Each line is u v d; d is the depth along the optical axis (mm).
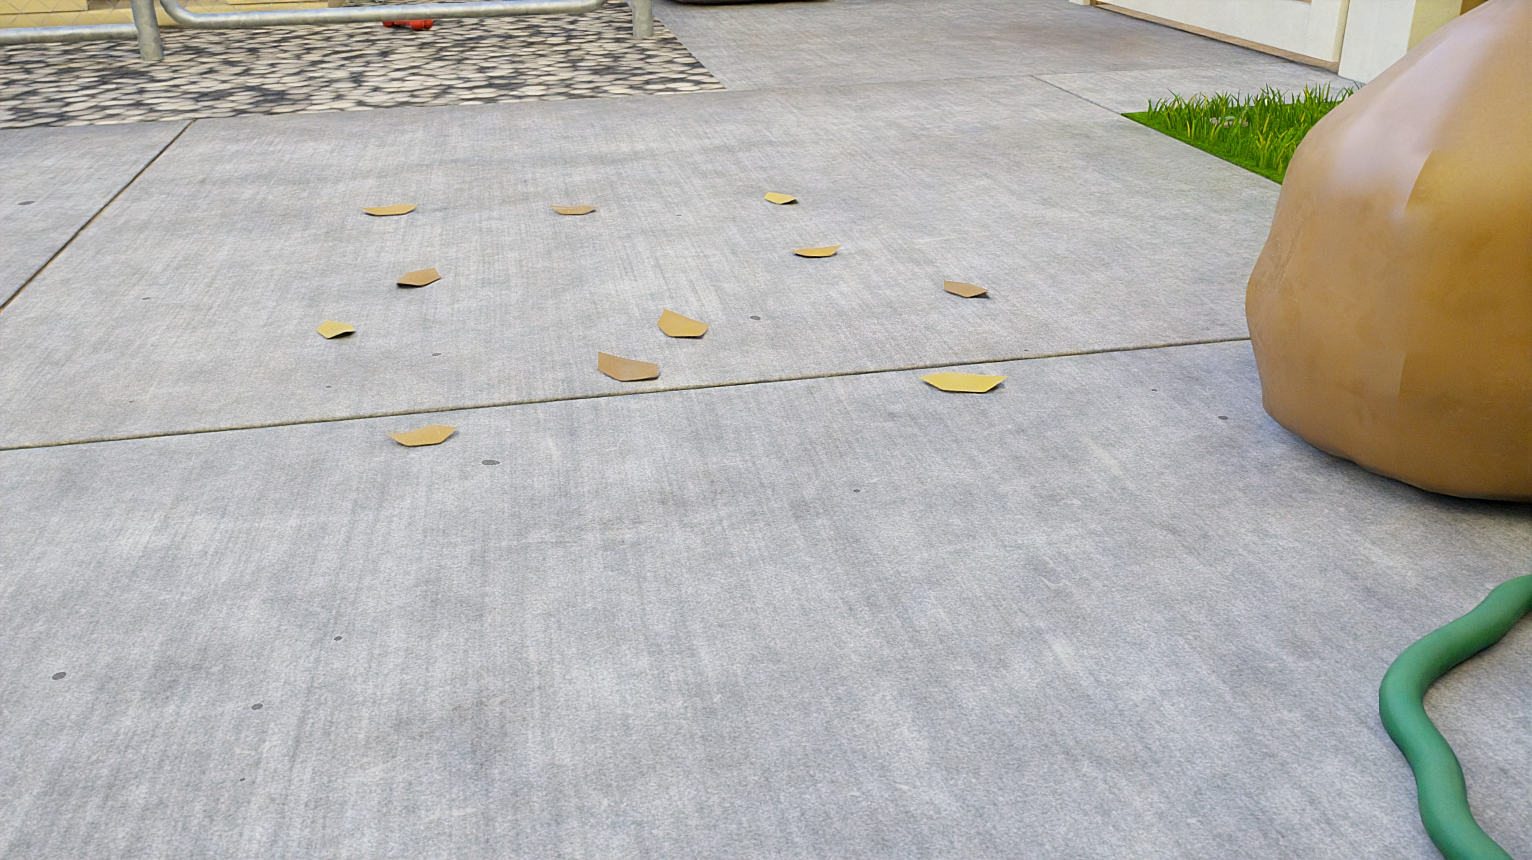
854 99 2265
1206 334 1189
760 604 785
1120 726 672
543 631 763
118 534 879
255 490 935
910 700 696
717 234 1514
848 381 1102
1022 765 646
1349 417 884
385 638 759
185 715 694
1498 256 786
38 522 897
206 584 817
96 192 1754
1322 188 879
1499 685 698
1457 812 578
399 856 595
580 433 1015
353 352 1185
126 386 1120
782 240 1487
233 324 1260
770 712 688
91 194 1745
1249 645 737
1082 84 2362
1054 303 1274
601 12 3459
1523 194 778
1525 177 778
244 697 708
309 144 2008
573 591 803
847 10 3405
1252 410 1033
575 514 894
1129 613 769
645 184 1738
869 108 2189
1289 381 925
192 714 695
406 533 873
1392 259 819
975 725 675
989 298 1290
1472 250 790
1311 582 797
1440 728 666
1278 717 677
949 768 645
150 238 1543
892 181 1729
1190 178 1717
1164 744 658
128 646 755
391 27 3260
